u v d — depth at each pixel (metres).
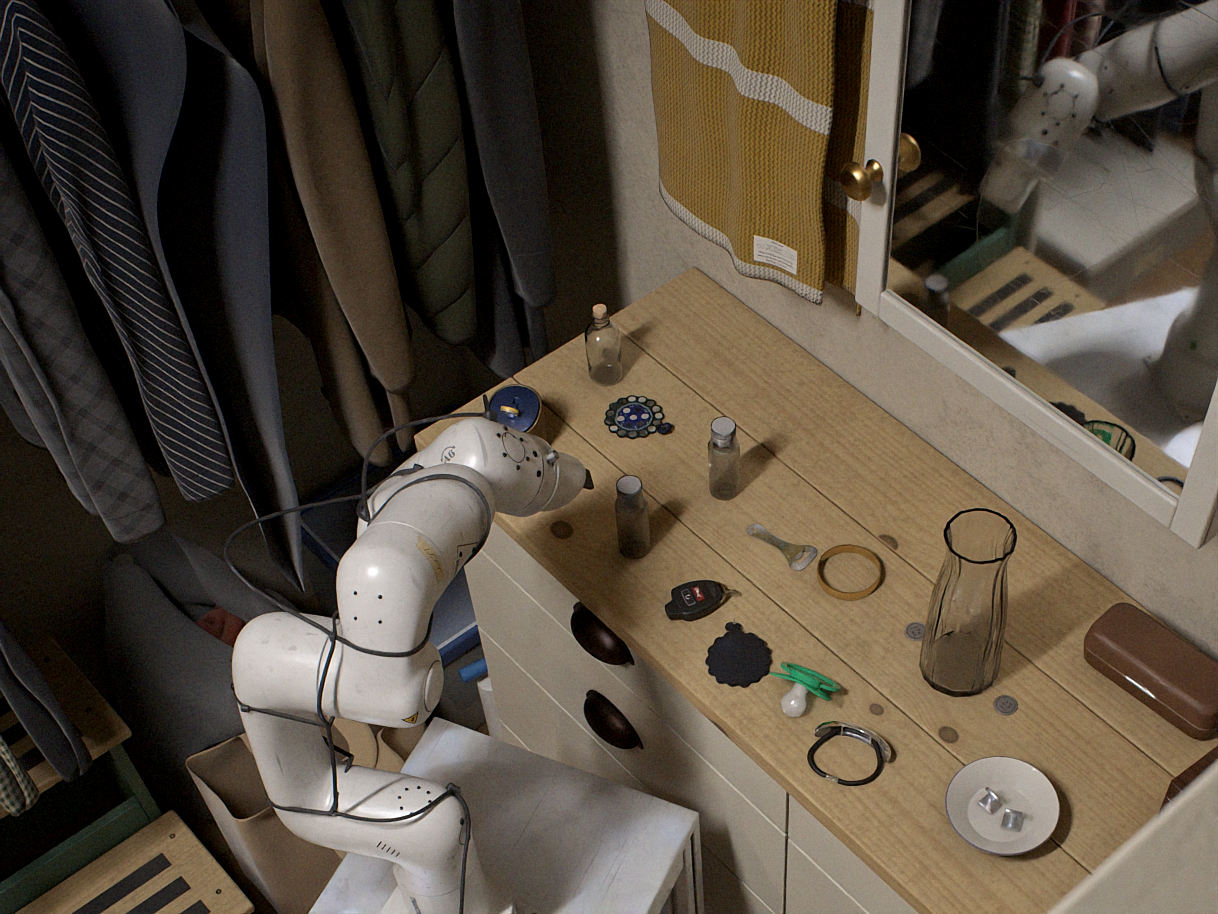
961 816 1.568
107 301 1.560
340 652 1.327
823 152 1.557
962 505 1.801
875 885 1.652
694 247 1.993
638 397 1.885
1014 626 1.710
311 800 1.481
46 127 1.398
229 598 2.467
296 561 1.995
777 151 1.606
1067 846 1.566
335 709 1.344
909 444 1.850
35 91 1.376
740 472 1.826
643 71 1.858
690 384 1.901
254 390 1.796
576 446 1.847
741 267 1.744
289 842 2.378
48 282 1.499
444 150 1.719
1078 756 1.622
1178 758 1.621
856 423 1.867
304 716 1.432
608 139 1.999
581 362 1.920
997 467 1.784
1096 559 1.745
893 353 1.808
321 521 2.650
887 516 1.792
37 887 2.279
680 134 1.710
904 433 1.859
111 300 1.563
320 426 2.628
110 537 2.472
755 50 1.521
